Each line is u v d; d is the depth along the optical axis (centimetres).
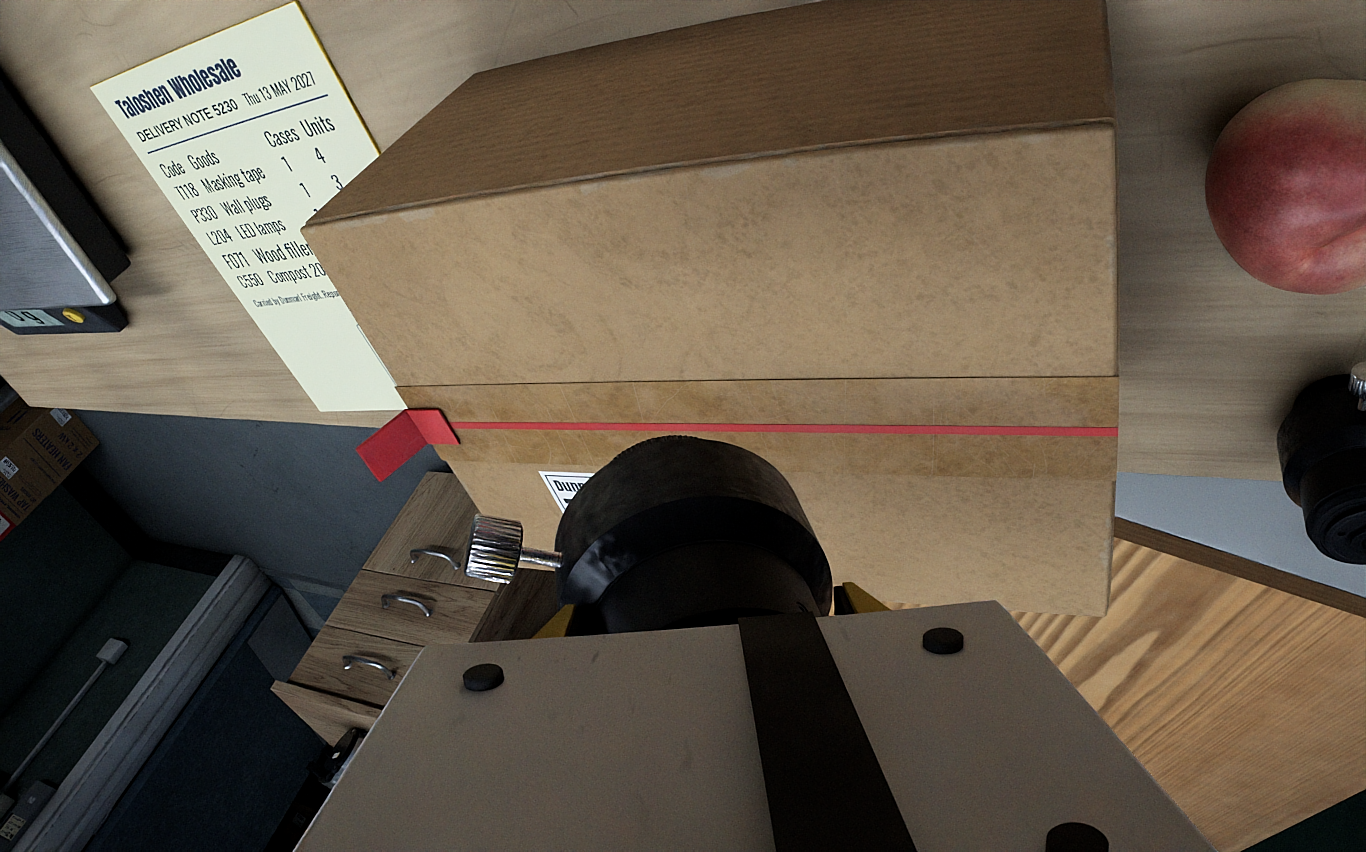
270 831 365.4
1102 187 22.8
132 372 78.5
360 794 10.2
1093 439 28.9
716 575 17.8
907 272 26.9
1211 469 46.5
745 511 19.3
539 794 10.0
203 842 320.2
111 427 290.6
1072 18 27.3
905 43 29.5
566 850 9.0
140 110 53.0
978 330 27.5
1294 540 64.8
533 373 36.0
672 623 16.8
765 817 9.3
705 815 9.4
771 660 12.5
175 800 299.4
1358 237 28.4
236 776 333.4
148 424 278.4
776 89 29.6
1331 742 72.2
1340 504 35.2
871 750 9.5
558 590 20.3
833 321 29.2
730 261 28.8
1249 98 32.7
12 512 274.0
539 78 39.2
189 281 65.0
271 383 71.4
